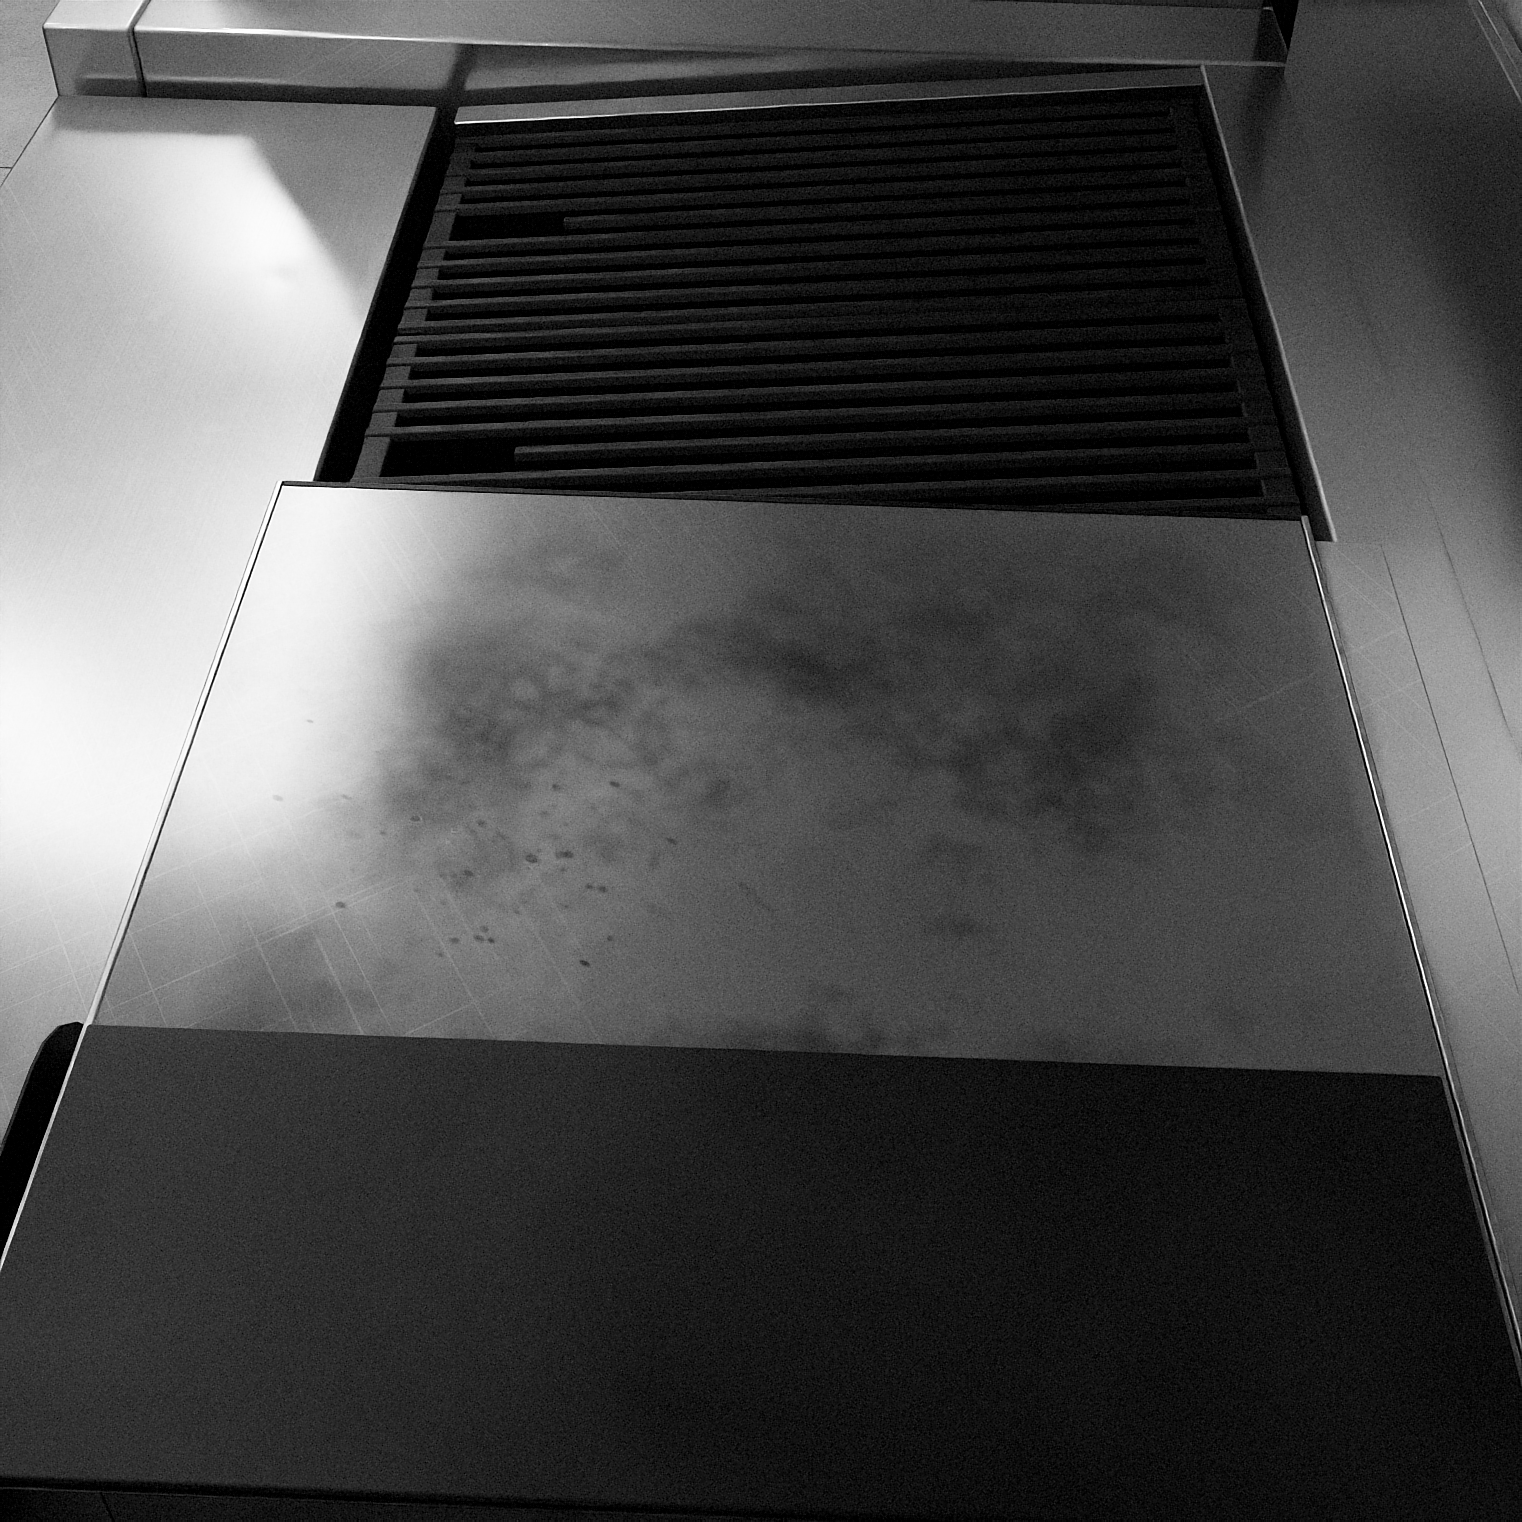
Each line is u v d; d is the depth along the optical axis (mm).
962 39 972
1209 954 530
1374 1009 517
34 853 613
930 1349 441
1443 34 702
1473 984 537
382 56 972
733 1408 430
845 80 972
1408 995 521
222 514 738
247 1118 482
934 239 857
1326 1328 447
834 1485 418
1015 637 622
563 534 656
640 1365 437
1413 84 735
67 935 589
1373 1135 485
